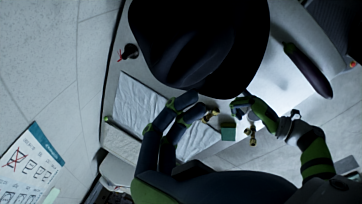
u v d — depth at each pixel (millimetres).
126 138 920
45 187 525
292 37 291
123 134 895
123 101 674
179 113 155
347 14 484
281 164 1927
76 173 1001
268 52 341
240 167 2306
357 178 1454
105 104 755
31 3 151
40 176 445
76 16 268
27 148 313
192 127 632
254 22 291
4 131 215
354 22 485
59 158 568
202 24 235
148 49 431
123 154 1145
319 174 208
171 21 260
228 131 549
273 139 1661
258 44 310
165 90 551
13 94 209
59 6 208
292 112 371
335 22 547
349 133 1161
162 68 294
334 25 560
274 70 365
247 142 1851
